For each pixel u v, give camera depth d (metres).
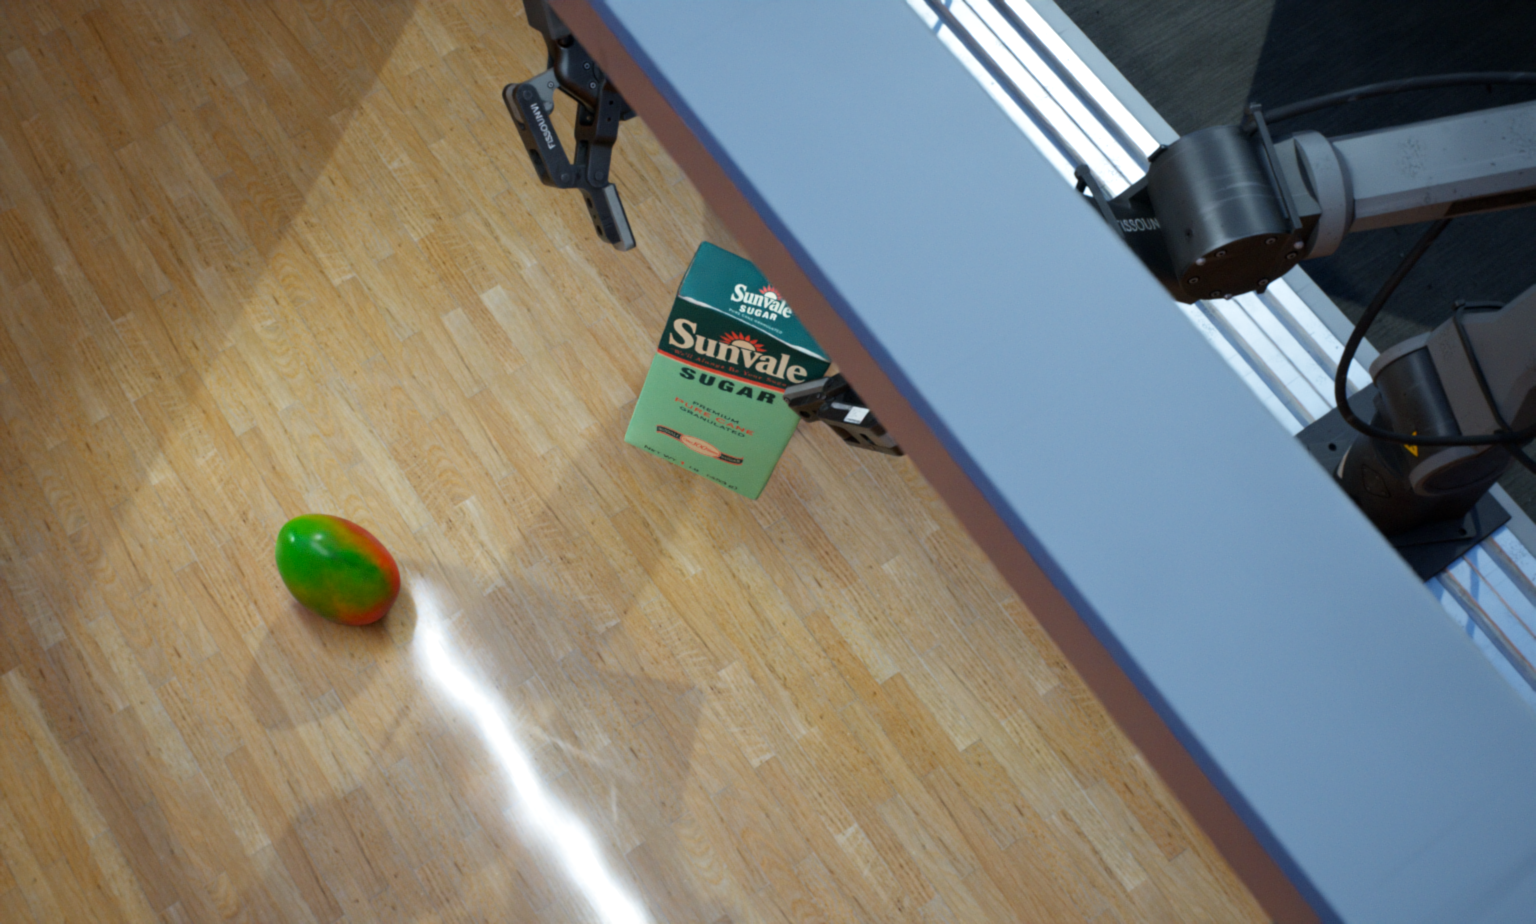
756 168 0.234
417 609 1.211
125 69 1.391
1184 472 0.217
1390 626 0.209
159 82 1.386
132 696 1.185
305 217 1.336
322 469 1.253
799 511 1.241
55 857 1.140
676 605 1.213
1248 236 0.763
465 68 1.392
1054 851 1.146
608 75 0.257
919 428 0.224
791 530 1.236
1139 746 0.217
